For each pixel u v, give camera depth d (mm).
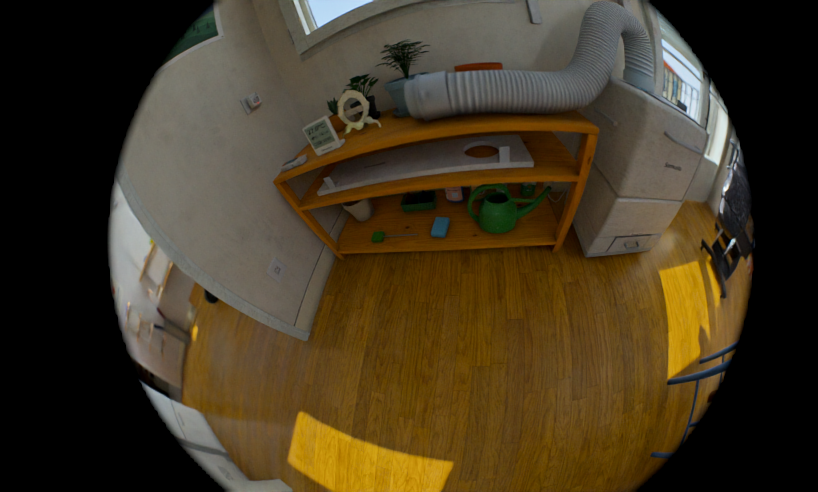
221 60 195
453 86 376
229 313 985
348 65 564
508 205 703
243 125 445
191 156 256
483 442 406
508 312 675
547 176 488
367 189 637
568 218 598
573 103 330
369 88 600
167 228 198
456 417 486
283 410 535
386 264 937
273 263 646
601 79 256
